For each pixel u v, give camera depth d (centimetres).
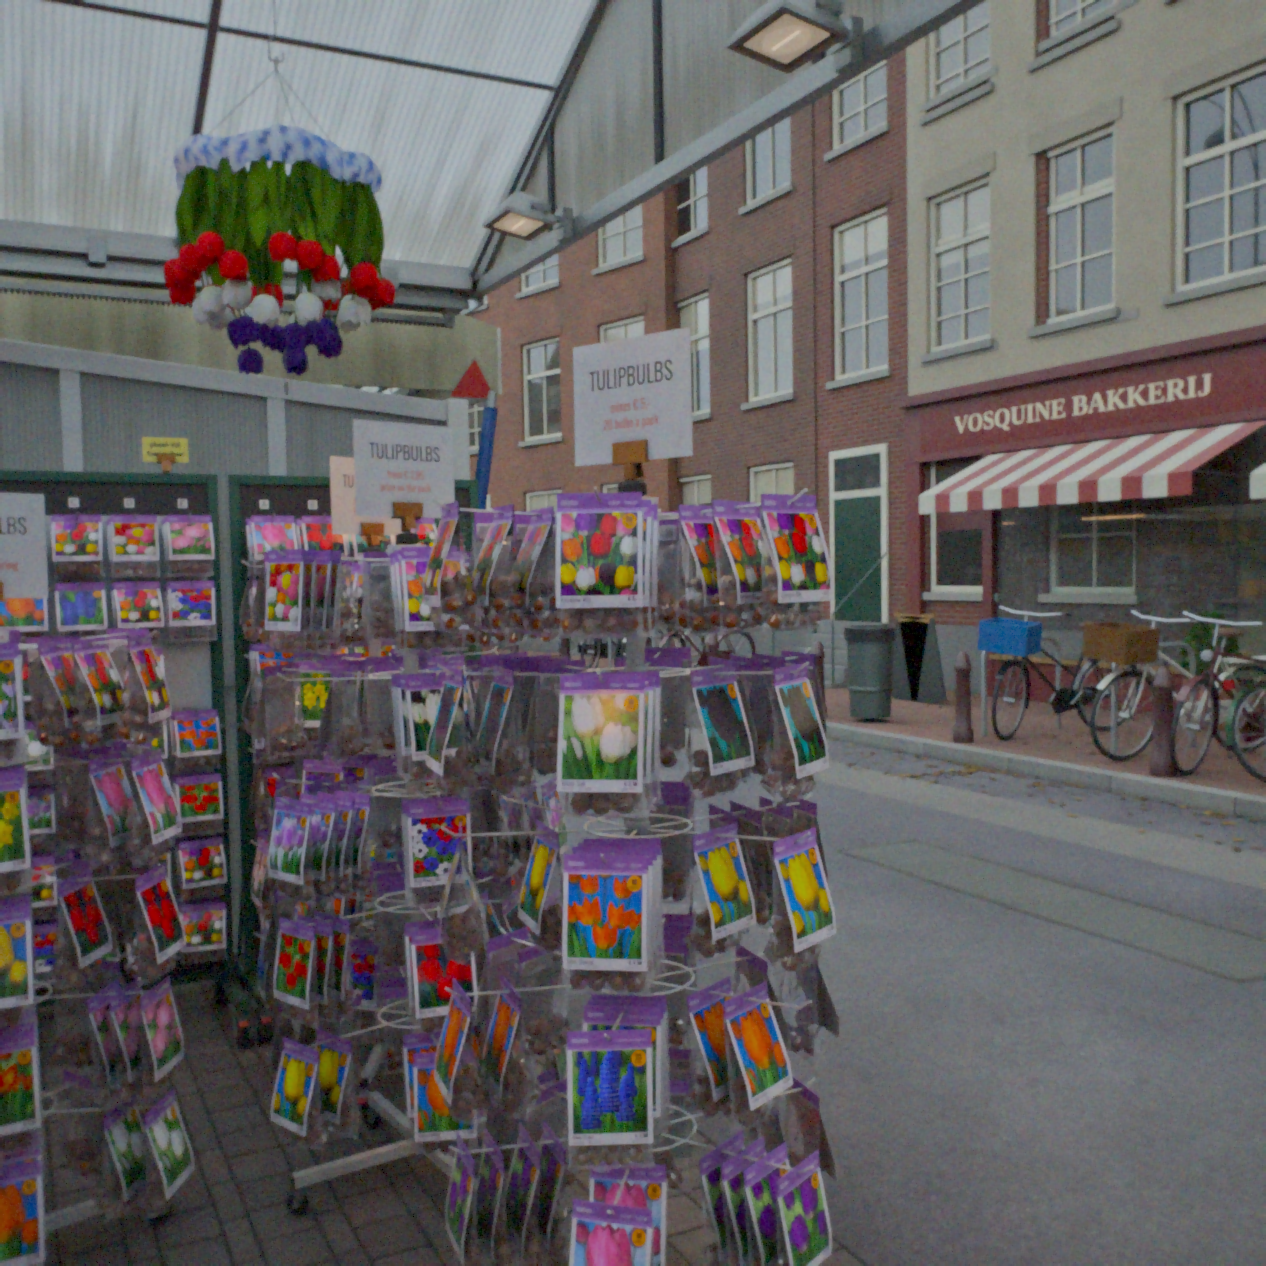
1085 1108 369.1
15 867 253.3
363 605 361.5
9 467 450.0
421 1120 294.0
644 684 223.9
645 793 229.5
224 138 273.9
